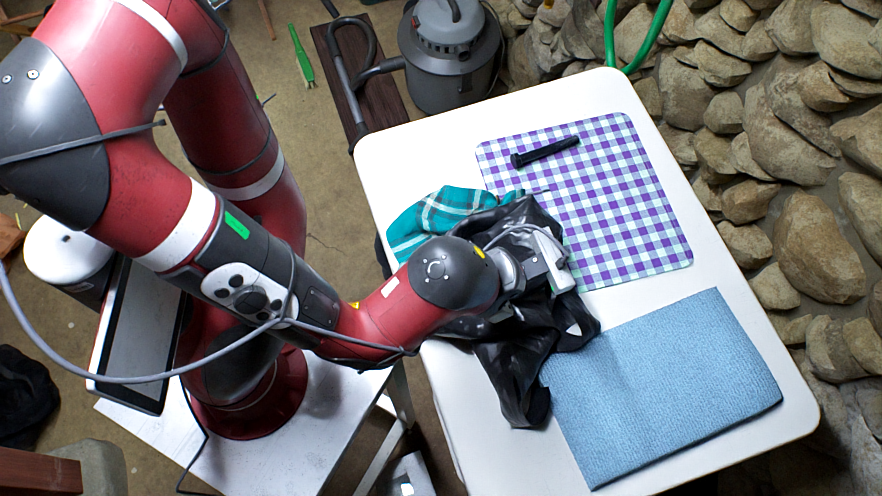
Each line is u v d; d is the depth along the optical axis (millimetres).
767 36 1176
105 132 479
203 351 809
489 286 744
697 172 1494
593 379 990
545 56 1961
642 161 1172
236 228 576
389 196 1148
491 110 1225
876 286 1084
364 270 2069
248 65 2417
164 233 529
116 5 492
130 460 1830
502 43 2288
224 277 574
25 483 1450
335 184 2202
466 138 1199
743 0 1204
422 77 2050
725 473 1616
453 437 975
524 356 970
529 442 971
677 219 1127
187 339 785
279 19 2511
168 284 731
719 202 1420
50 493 1563
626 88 1245
